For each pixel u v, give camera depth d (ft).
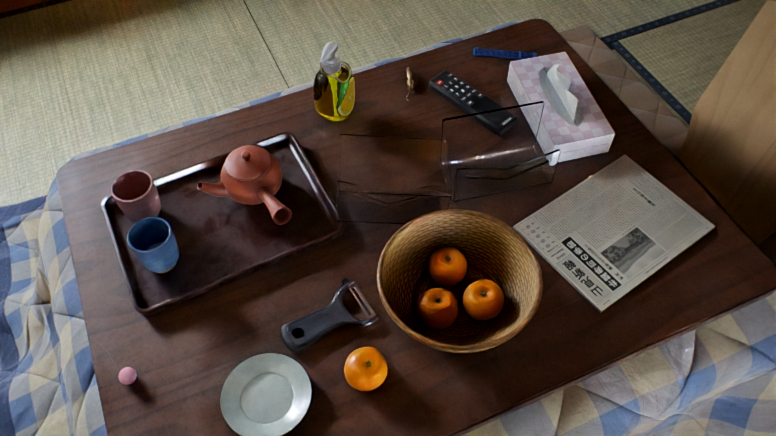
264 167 3.773
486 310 3.327
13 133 6.257
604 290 3.555
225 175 3.801
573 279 3.597
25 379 4.514
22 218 5.517
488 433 3.247
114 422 3.207
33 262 5.271
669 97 6.377
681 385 3.425
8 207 5.635
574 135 4.006
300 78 6.624
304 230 3.812
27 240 5.410
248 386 3.279
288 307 3.552
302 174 4.053
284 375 3.301
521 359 3.356
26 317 4.727
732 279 3.601
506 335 3.118
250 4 7.325
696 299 3.535
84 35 7.069
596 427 3.312
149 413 3.229
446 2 7.285
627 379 3.404
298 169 4.077
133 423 3.202
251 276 3.668
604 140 4.043
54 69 6.766
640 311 3.500
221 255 3.723
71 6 7.361
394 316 3.185
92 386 3.472
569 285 3.598
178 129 4.322
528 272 3.417
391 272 3.469
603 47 6.770
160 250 3.465
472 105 4.300
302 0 7.350
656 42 6.842
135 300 3.511
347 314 3.476
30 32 7.113
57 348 4.520
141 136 4.466
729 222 3.818
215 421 3.200
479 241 3.607
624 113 4.332
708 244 3.734
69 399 3.583
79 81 6.656
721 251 3.706
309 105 4.427
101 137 6.208
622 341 3.403
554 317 3.489
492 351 3.384
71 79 6.675
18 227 5.485
